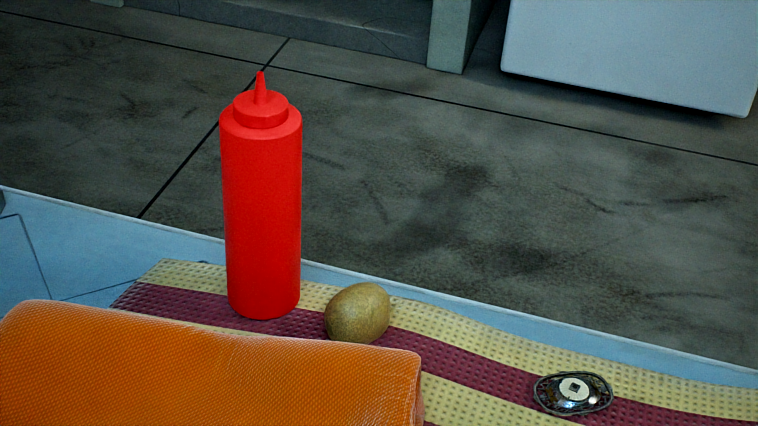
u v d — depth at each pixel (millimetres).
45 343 589
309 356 590
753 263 1513
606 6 1748
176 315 680
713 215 1612
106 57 1925
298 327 678
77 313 609
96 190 1560
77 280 706
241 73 1906
